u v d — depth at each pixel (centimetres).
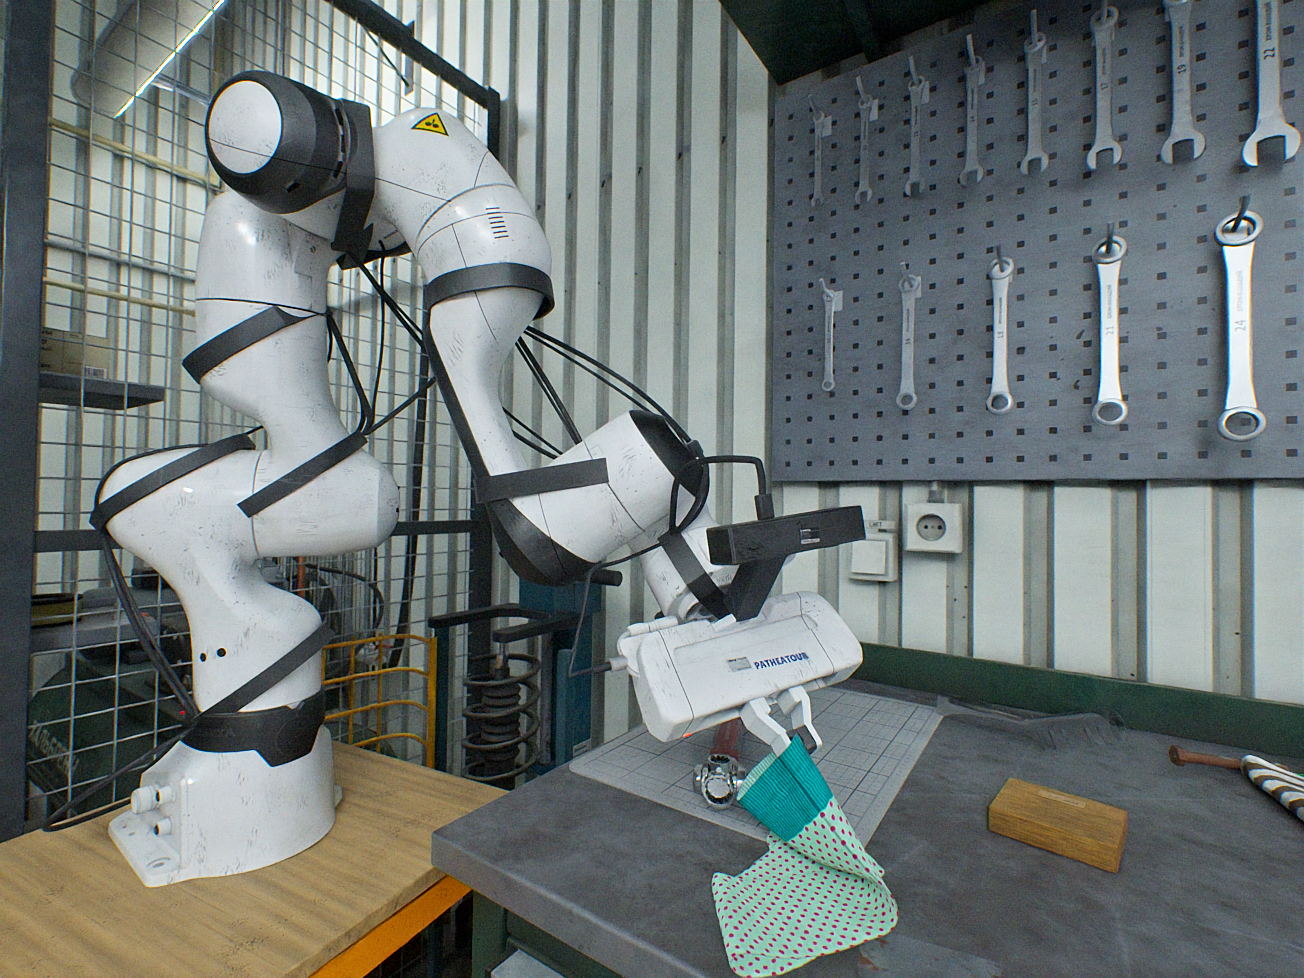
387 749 145.7
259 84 46.6
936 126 92.6
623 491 48.5
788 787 43.8
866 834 52.0
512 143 153.1
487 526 149.0
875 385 96.9
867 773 63.7
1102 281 77.9
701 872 46.8
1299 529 71.4
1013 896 44.4
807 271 103.8
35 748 174.5
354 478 61.0
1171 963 38.1
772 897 43.2
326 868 55.9
